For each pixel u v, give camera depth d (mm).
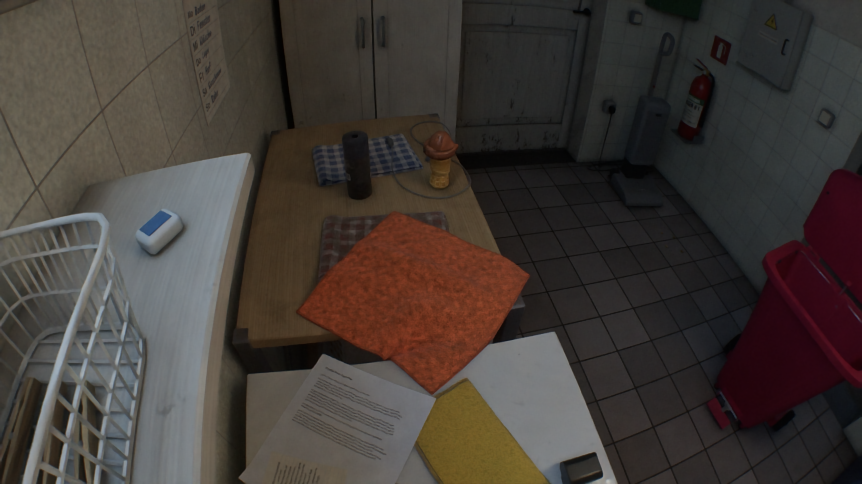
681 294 1910
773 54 1415
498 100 2573
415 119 1336
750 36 1530
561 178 2636
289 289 800
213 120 754
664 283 1969
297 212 976
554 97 2623
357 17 1479
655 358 1635
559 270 2035
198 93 662
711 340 1683
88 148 318
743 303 1845
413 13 1515
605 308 1855
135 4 383
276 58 1493
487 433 601
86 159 314
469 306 777
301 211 979
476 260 867
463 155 2795
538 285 1962
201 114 682
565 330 1767
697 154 2330
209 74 715
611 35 2165
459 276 815
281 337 717
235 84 918
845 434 1152
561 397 650
